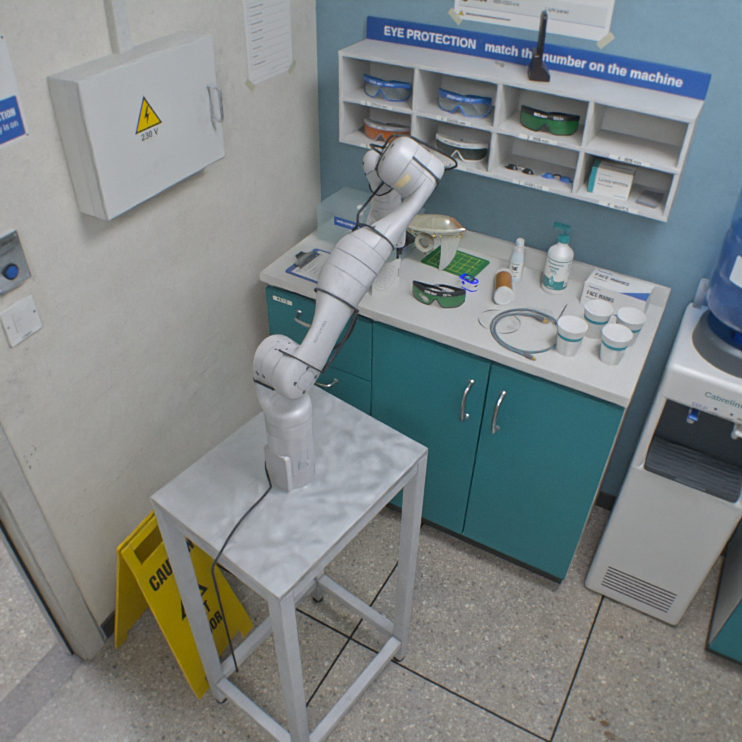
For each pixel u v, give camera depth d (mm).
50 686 1955
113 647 2060
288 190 2185
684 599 2022
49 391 1574
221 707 1927
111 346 1711
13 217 1336
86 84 1272
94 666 2010
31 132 1306
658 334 2014
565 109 1777
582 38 1661
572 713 1919
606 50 1648
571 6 1630
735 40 1488
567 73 1716
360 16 1926
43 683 1961
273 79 1924
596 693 1964
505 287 1894
